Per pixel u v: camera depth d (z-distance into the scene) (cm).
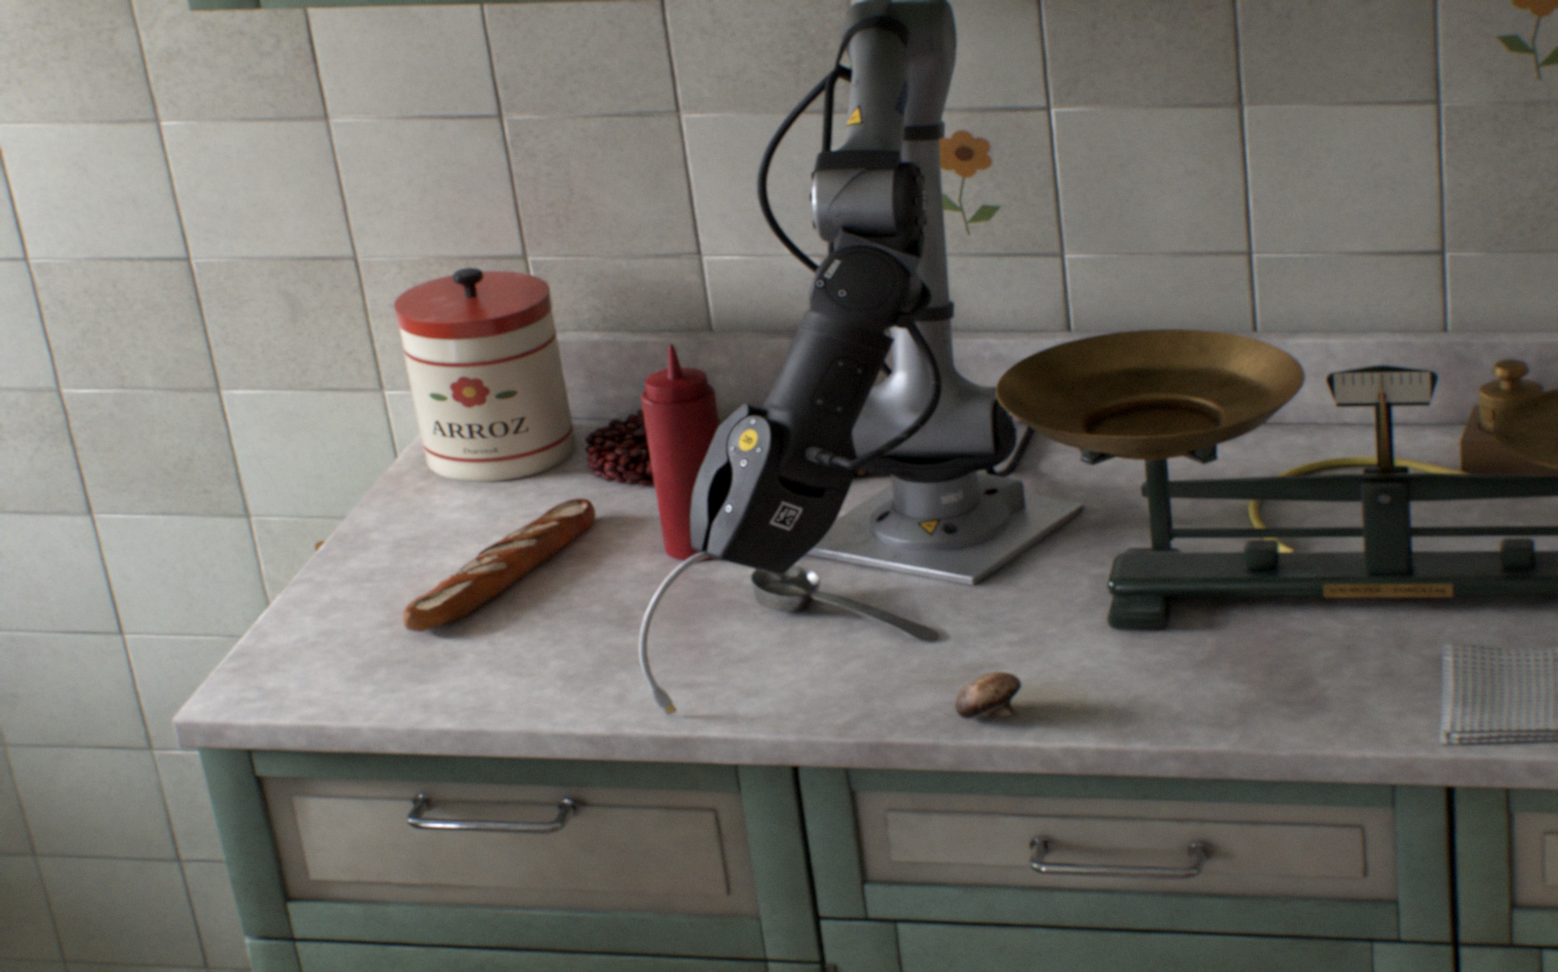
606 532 295.1
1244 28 288.0
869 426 281.9
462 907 277.5
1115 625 269.5
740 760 260.9
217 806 277.1
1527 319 295.8
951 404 280.9
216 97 311.9
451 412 304.1
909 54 272.7
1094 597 275.6
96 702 350.2
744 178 304.8
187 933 363.3
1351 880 258.6
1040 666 265.6
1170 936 263.8
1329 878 258.9
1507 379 287.7
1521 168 289.0
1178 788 256.8
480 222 312.7
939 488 283.7
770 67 298.9
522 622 280.6
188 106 312.9
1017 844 262.9
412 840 275.2
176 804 354.7
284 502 332.8
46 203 321.4
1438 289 296.2
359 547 296.8
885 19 267.8
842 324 256.8
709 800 267.5
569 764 267.6
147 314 325.2
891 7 273.7
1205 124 293.1
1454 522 282.2
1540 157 288.2
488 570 284.9
